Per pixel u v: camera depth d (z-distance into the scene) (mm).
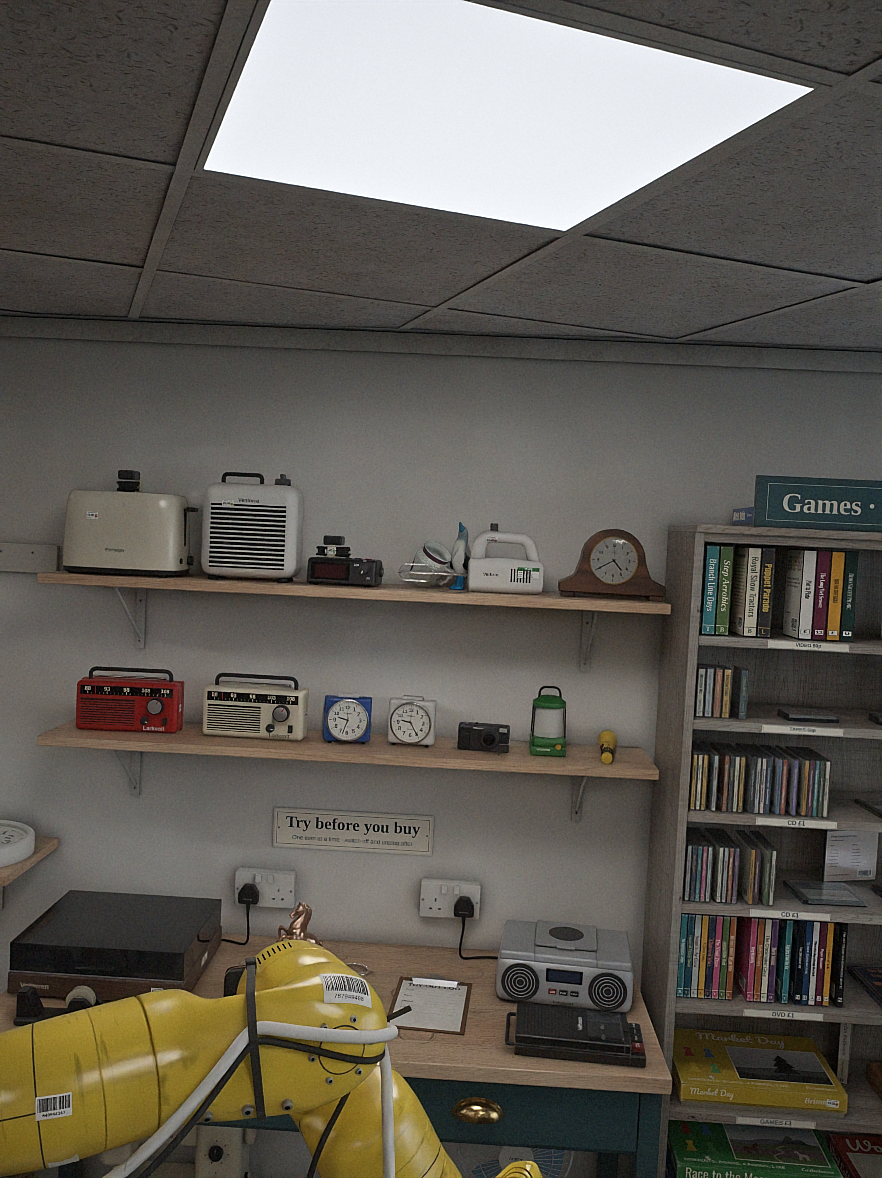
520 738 2454
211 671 2473
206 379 2435
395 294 2046
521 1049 1981
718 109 1101
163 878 2505
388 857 2481
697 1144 2270
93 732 2316
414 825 2470
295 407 2431
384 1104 561
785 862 2410
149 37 1005
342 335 2406
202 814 2493
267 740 2319
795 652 2383
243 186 1446
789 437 2392
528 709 2449
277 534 2255
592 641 2435
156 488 2454
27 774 2504
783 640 2106
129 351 2438
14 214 1610
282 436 2436
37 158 1360
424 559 2326
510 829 2467
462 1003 2186
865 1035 2425
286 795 2482
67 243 1779
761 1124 2162
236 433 2439
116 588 2280
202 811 2492
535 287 1930
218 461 2445
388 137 1223
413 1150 571
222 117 1185
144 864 2505
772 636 2182
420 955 2432
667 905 2191
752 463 2398
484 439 2418
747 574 2123
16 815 2510
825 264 1692
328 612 2455
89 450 2455
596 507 2417
